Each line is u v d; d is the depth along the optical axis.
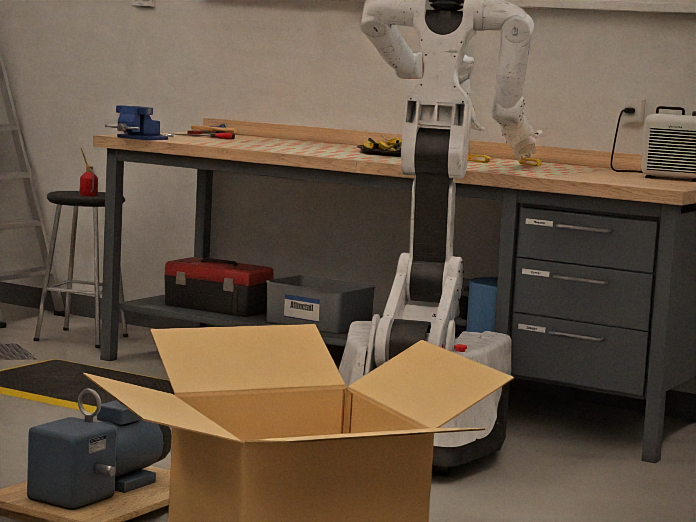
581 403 5.945
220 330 3.918
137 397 3.453
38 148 7.262
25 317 7.106
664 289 5.040
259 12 6.573
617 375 5.156
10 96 7.204
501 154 6.041
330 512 3.393
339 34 6.385
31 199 7.198
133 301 6.352
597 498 4.666
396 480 3.453
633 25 5.746
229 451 3.356
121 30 6.953
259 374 3.823
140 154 6.080
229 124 6.678
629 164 5.780
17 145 7.205
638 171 5.650
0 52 7.213
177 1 6.784
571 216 5.189
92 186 6.509
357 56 6.351
